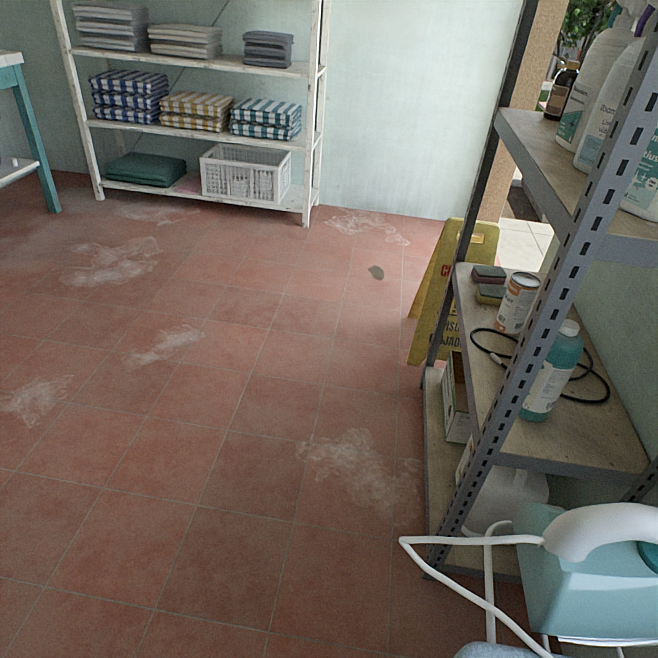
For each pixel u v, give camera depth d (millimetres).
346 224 3048
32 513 1329
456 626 1187
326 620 1174
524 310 1176
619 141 549
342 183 3170
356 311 2270
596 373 1125
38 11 2770
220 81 2878
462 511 1053
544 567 392
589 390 1085
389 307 2321
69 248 2522
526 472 1118
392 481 1520
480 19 2500
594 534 366
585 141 812
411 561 1313
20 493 1375
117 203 3022
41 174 2691
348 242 2845
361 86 2787
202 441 1583
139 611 1153
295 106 2761
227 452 1556
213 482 1462
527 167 892
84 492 1396
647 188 653
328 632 1153
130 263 2450
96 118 2782
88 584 1192
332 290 2402
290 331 2103
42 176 2699
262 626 1151
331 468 1540
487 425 894
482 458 933
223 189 2904
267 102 2771
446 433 1533
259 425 1659
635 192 669
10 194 3006
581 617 378
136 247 2588
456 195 3110
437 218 3227
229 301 2249
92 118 2795
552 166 845
